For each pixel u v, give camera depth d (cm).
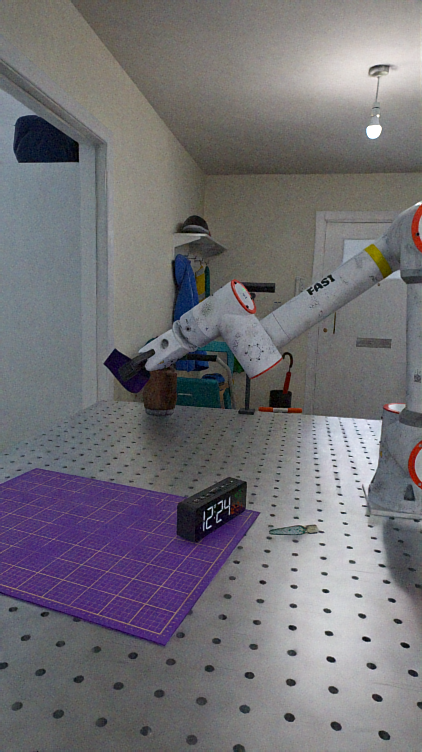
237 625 71.5
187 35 210.1
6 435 272.7
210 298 100.0
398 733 55.0
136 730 54.2
